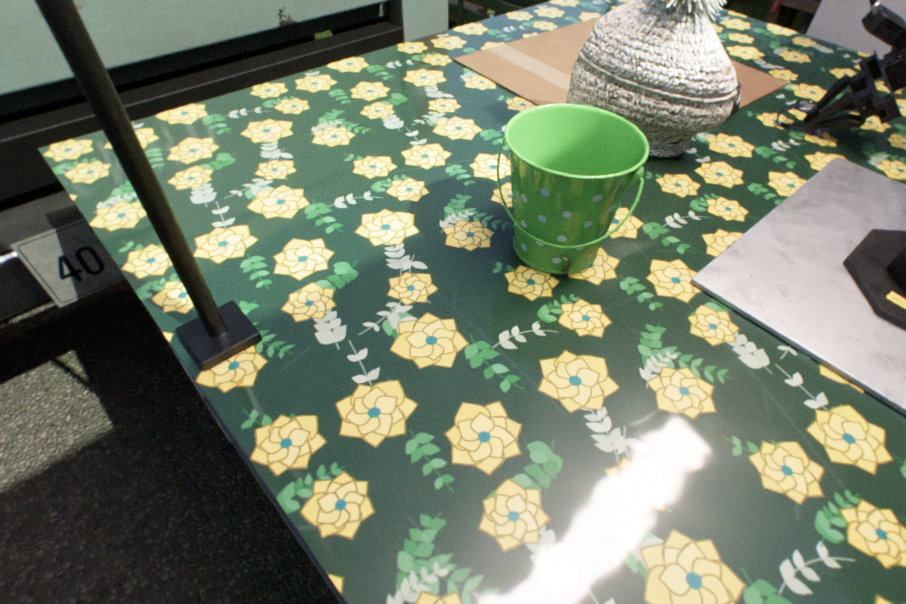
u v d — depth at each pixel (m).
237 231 0.630
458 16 2.675
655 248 0.643
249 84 1.111
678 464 0.450
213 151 0.746
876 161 0.810
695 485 0.437
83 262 0.951
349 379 0.494
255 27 1.056
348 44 1.220
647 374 0.513
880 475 0.451
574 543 0.401
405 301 0.564
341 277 0.585
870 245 0.639
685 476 0.442
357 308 0.555
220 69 1.095
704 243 0.654
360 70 0.947
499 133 0.814
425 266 0.603
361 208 0.671
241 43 1.113
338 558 0.386
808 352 0.534
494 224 0.660
